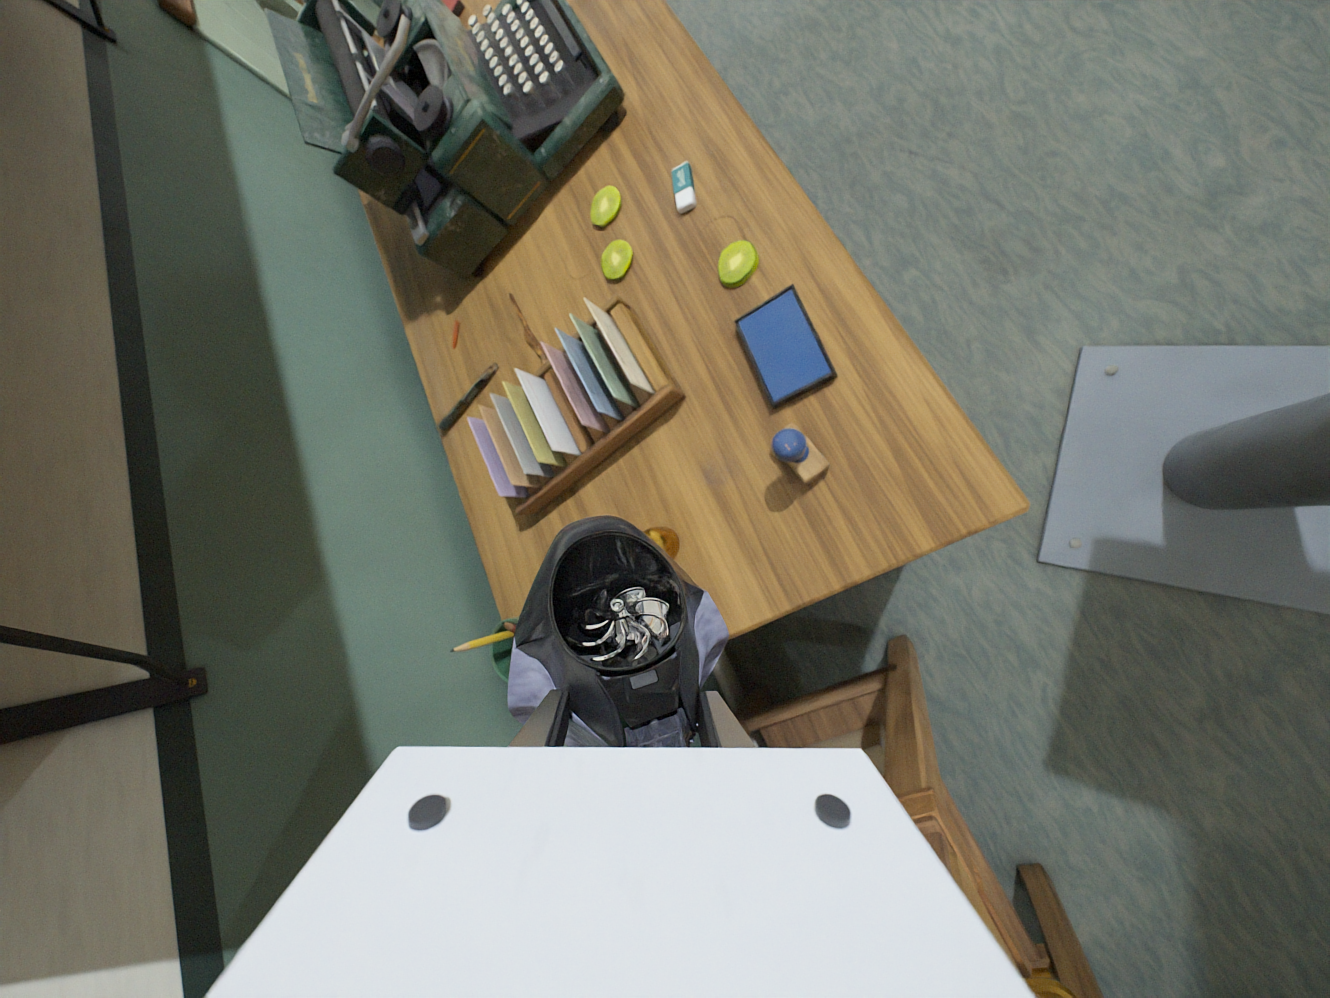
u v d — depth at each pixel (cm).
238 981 5.2
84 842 31.2
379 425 69.5
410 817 7.2
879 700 85.9
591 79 59.8
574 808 7.7
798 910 6.2
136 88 64.7
